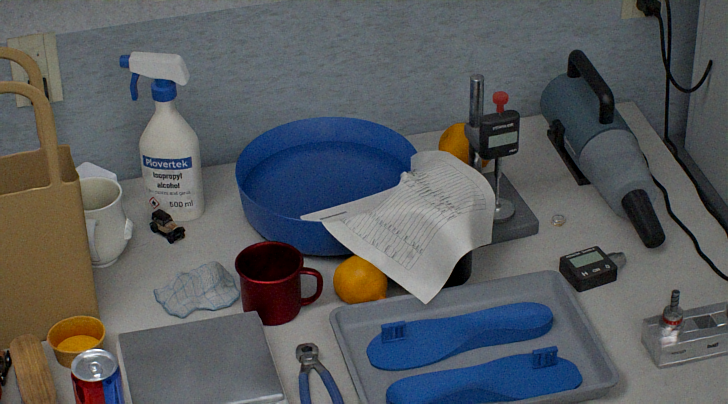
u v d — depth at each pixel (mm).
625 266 2193
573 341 2065
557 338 2071
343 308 2086
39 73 1965
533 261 2207
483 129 2164
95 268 2214
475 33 2419
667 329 2005
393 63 2414
